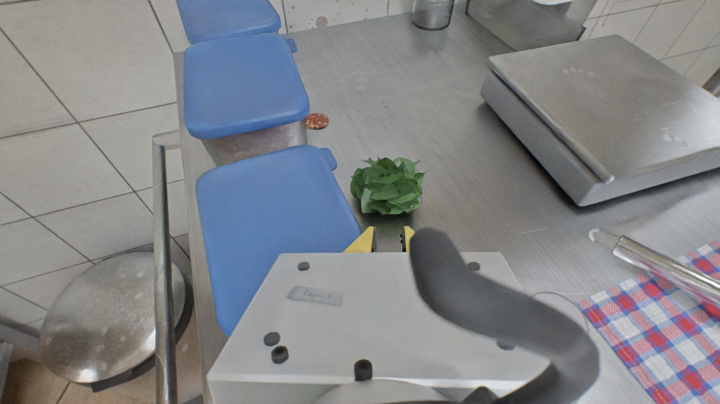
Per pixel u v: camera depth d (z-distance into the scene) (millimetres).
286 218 290
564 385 61
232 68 383
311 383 110
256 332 131
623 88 417
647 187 389
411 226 372
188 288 849
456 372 110
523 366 111
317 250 271
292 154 336
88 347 717
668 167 348
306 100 345
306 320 136
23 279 861
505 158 435
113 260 848
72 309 762
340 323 134
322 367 114
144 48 574
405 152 441
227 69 382
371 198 365
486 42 612
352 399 102
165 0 535
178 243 967
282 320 137
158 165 497
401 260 175
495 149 445
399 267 169
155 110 659
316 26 649
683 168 378
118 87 605
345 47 599
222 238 277
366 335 127
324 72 551
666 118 383
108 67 576
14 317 954
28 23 497
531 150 424
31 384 1075
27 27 500
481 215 381
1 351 900
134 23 543
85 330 732
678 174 388
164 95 644
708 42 1162
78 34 528
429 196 397
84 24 521
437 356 116
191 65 385
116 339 727
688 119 382
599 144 356
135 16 536
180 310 790
